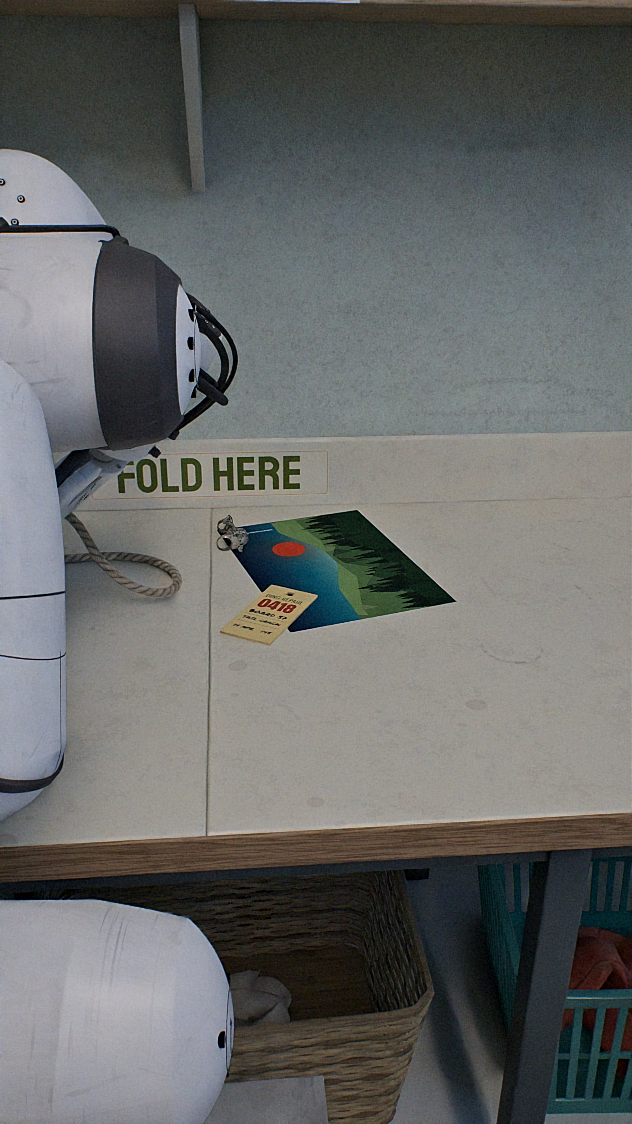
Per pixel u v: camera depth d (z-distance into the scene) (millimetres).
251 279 1275
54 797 818
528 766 863
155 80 1163
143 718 923
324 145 1212
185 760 866
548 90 1208
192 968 407
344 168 1226
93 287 455
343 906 1494
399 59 1178
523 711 940
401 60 1178
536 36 1181
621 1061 1320
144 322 455
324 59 1170
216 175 1216
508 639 1065
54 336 448
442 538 1305
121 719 921
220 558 1242
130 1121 378
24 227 486
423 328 1325
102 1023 380
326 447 1366
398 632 1076
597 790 834
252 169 1217
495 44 1180
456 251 1284
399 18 1091
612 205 1277
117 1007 384
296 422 1367
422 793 828
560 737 903
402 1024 1145
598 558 1254
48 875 778
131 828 785
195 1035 392
